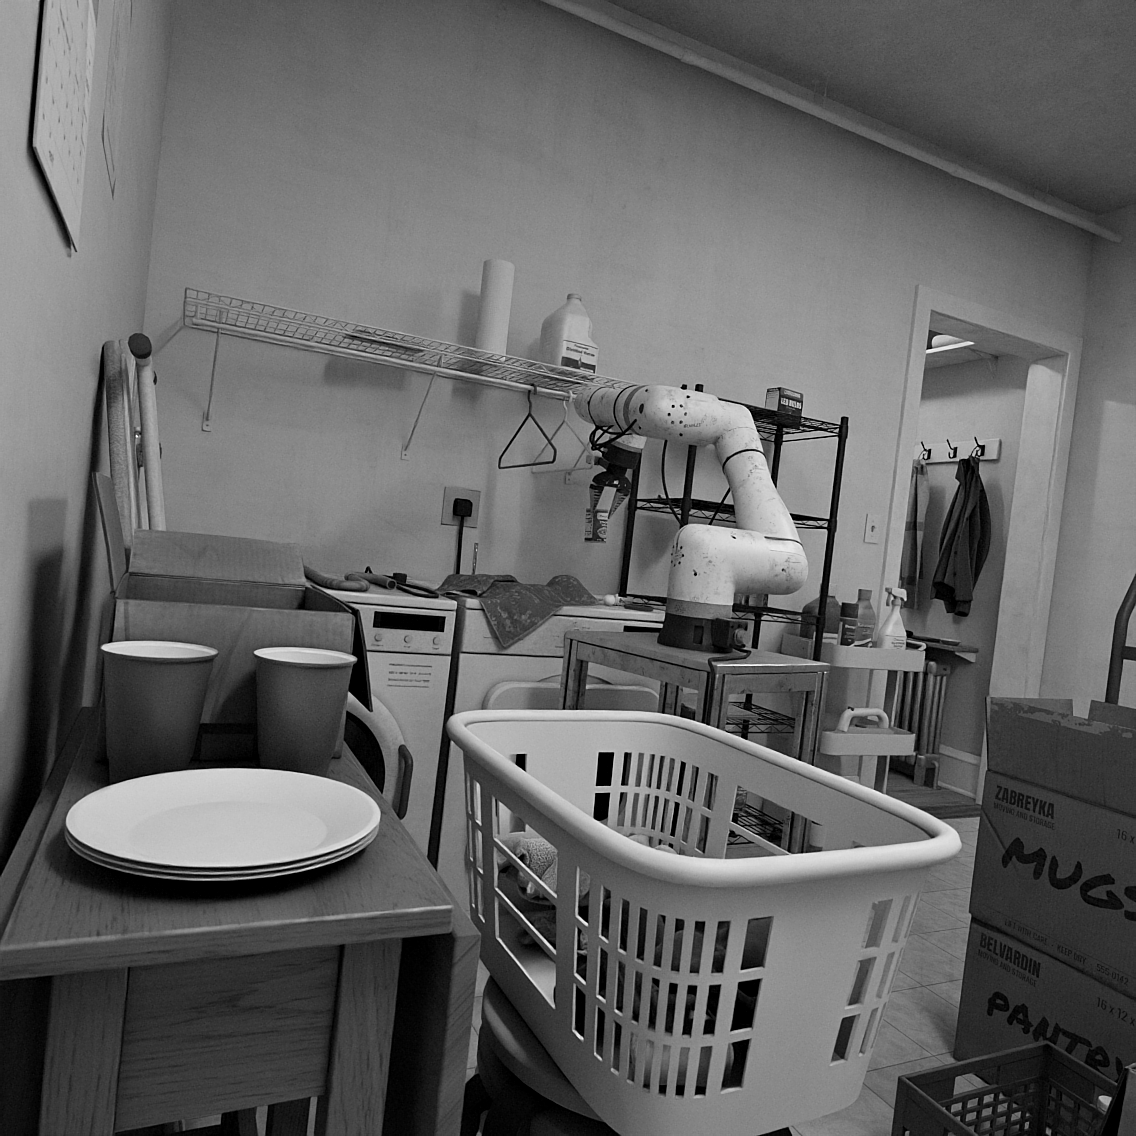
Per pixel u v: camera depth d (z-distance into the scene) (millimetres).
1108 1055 1482
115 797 633
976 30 2615
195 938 494
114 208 1226
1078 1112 1405
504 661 1944
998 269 3516
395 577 2192
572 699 1748
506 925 982
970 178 3240
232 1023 545
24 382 685
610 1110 652
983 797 1743
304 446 2368
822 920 646
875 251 3220
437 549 2556
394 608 1811
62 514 988
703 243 2886
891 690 3106
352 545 2445
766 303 3018
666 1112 625
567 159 2649
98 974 500
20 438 691
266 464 2328
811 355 3122
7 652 725
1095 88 2842
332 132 2341
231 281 2257
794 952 639
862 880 657
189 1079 536
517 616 1935
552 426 2691
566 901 695
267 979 552
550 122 2616
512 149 2569
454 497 2562
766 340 3029
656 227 2803
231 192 2242
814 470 3167
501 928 974
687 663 1504
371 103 2380
